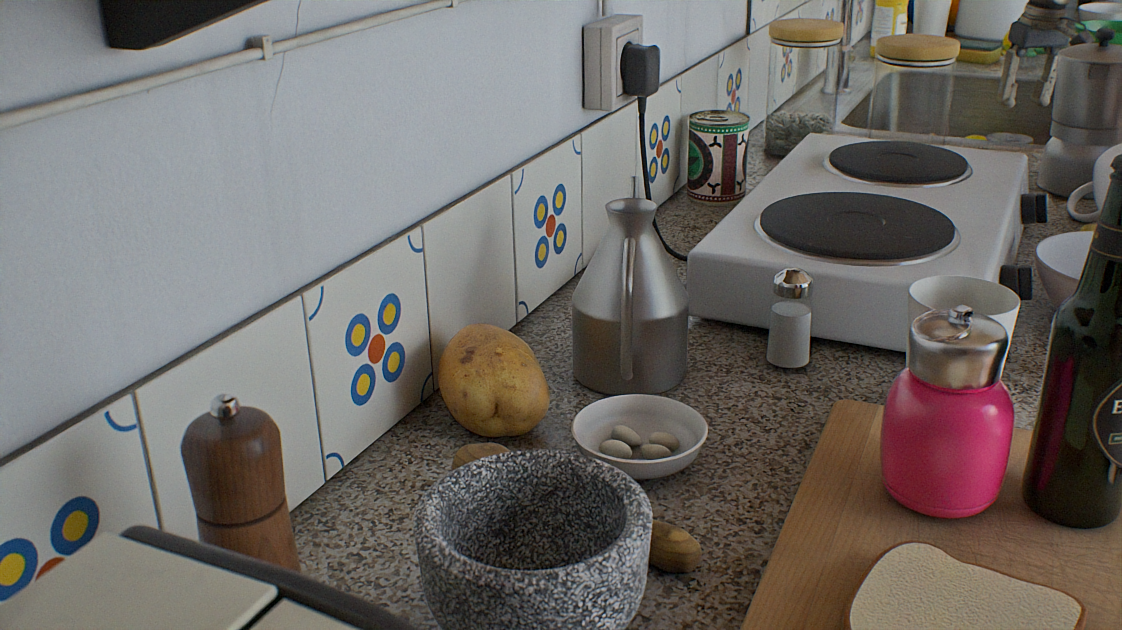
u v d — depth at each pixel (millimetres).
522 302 1033
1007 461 682
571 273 1128
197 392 647
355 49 747
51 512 562
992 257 970
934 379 663
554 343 995
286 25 679
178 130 611
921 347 662
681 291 894
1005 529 686
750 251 991
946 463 666
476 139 920
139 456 612
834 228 1014
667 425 833
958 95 2026
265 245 695
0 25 501
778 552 668
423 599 667
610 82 1081
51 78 530
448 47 856
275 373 711
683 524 734
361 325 793
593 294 881
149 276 609
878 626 585
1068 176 1343
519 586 534
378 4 763
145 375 619
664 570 681
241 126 657
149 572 397
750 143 1609
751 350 975
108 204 575
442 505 602
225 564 400
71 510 574
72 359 570
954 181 1166
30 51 517
